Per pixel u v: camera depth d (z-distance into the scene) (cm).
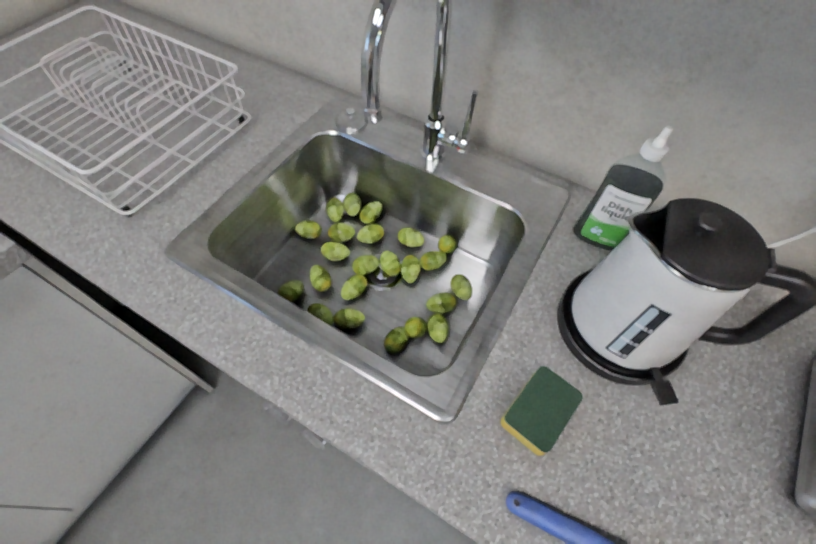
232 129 83.2
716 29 49.9
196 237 68.4
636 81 58.8
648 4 51.5
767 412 55.0
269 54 94.5
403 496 128.9
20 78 90.9
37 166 76.7
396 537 123.1
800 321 62.3
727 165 60.8
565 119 68.6
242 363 57.3
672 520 48.2
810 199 58.4
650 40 54.2
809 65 47.9
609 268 50.3
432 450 51.8
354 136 82.3
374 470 50.5
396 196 87.5
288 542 122.0
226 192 73.7
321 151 85.8
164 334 156.3
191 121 84.2
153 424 135.5
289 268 85.8
